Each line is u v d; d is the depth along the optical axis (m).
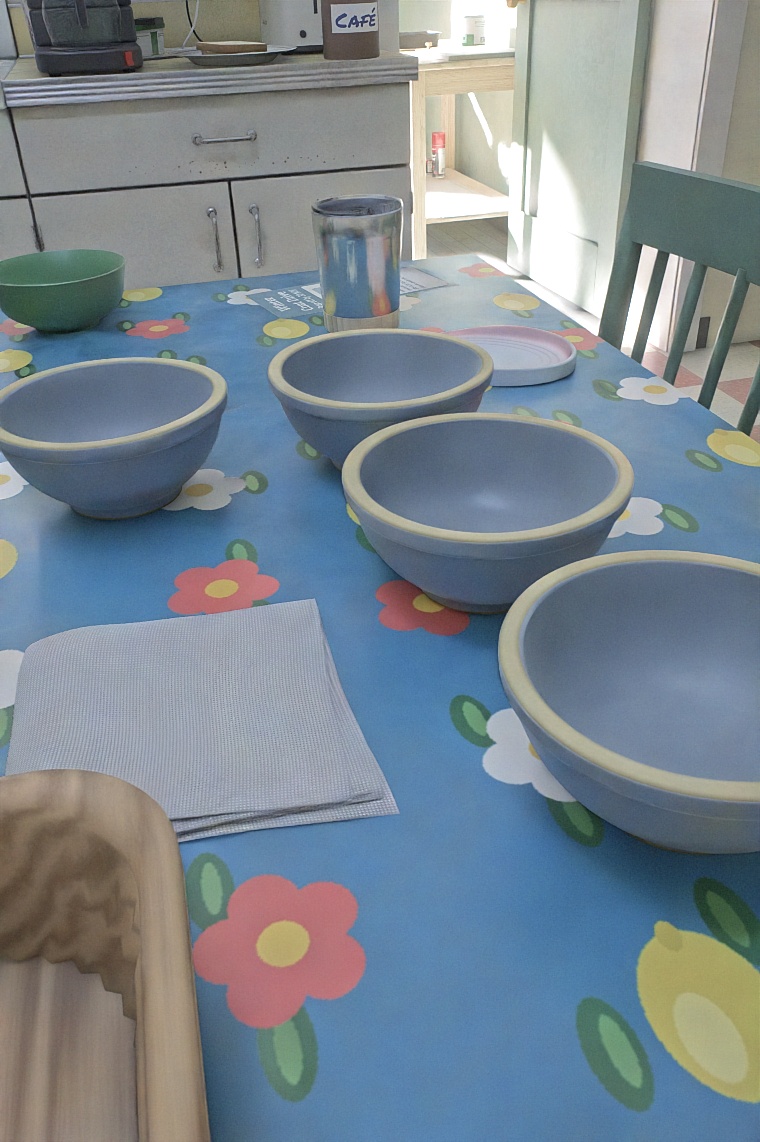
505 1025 0.309
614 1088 0.291
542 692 0.393
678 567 0.416
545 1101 0.288
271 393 0.786
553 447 0.546
